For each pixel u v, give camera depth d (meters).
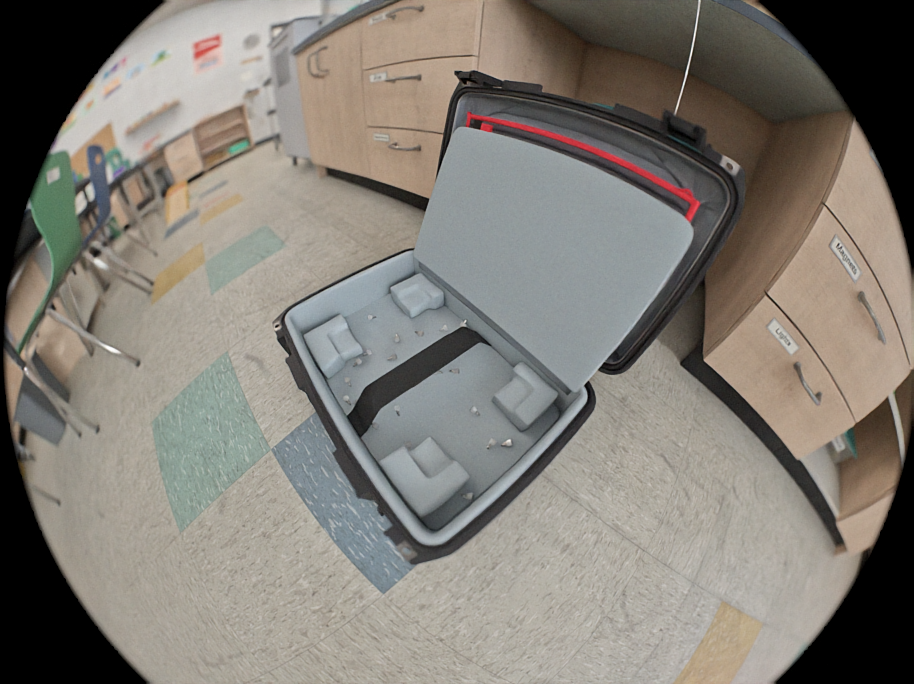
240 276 0.640
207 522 0.267
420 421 0.419
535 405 0.397
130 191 1.067
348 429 0.324
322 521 0.320
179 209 1.128
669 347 0.568
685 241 0.219
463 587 0.282
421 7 0.262
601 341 0.327
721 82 0.224
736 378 0.368
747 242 0.373
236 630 0.160
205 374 0.439
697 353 0.481
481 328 0.511
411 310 0.521
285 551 0.279
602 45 0.418
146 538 0.186
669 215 0.223
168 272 0.676
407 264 0.567
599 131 0.257
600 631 0.222
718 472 0.369
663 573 0.268
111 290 0.630
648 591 0.253
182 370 0.434
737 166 0.134
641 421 0.447
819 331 0.172
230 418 0.392
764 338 0.285
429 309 0.563
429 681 0.178
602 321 0.319
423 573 0.292
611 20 0.222
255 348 0.492
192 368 0.442
